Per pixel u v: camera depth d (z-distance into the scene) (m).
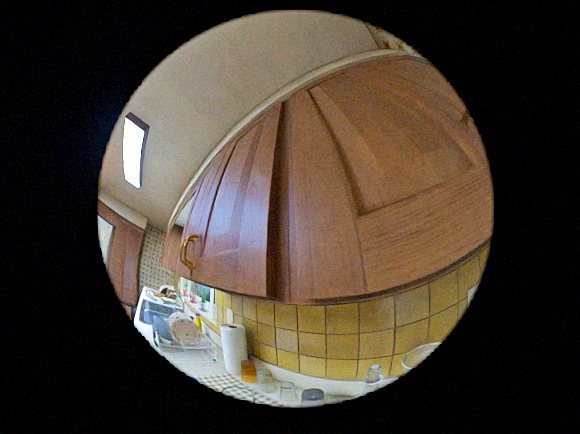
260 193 0.248
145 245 2.170
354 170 0.163
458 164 0.073
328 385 0.174
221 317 0.613
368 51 0.348
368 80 0.235
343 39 0.331
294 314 0.417
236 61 0.457
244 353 0.350
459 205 0.064
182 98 0.559
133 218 1.723
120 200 1.368
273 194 0.239
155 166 1.028
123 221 1.428
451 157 0.080
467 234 0.050
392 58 0.218
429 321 0.156
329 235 0.141
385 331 0.229
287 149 0.297
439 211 0.079
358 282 0.104
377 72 0.220
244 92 0.674
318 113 0.265
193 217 0.530
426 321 0.163
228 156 0.541
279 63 0.520
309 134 0.241
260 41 0.357
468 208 0.055
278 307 0.465
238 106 0.760
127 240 1.434
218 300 0.691
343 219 0.139
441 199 0.080
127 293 0.898
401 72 0.165
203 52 0.309
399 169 0.122
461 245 0.053
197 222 0.448
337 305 0.358
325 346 0.297
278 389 0.188
